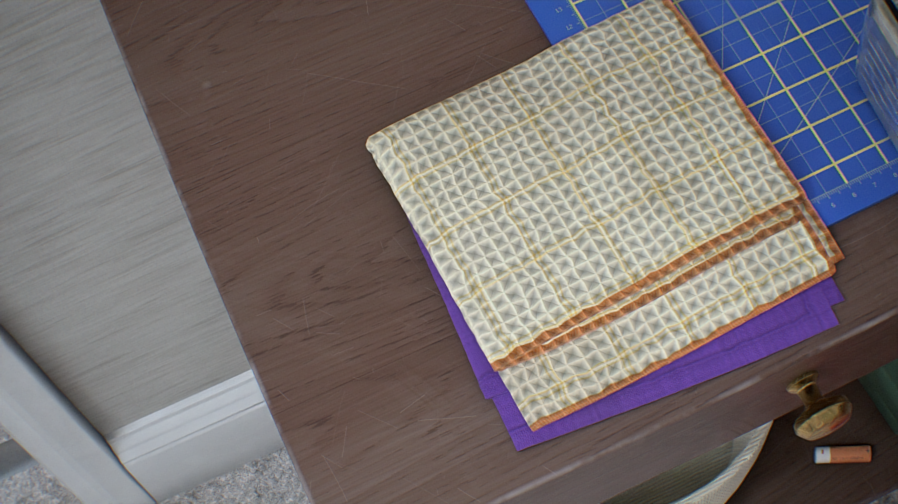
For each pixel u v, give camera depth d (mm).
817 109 856
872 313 808
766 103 860
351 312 835
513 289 816
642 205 826
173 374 1450
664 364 800
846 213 829
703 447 905
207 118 893
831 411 852
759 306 807
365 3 915
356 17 911
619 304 810
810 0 885
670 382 801
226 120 891
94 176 1134
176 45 915
